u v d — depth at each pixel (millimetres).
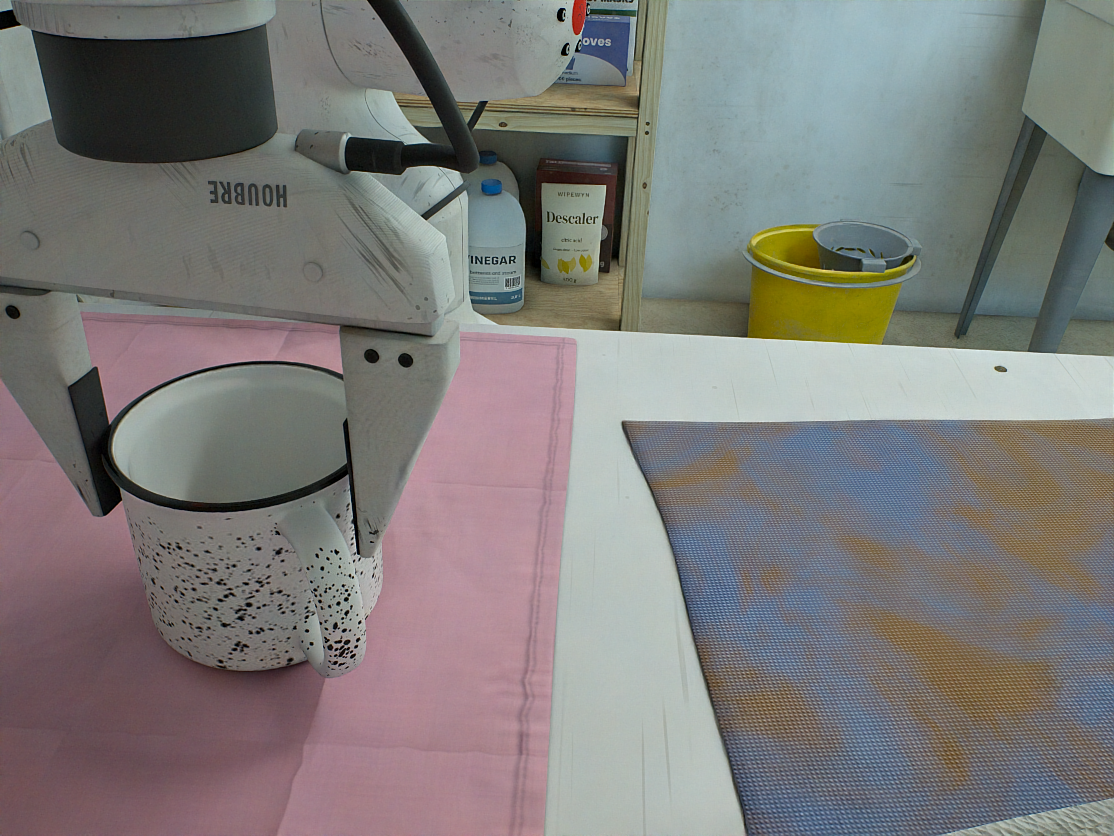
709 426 498
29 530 415
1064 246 2019
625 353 560
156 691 347
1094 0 1900
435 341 286
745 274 2617
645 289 2652
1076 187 2456
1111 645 382
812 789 322
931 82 2338
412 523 428
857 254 2401
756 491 455
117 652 361
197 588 330
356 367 294
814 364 557
